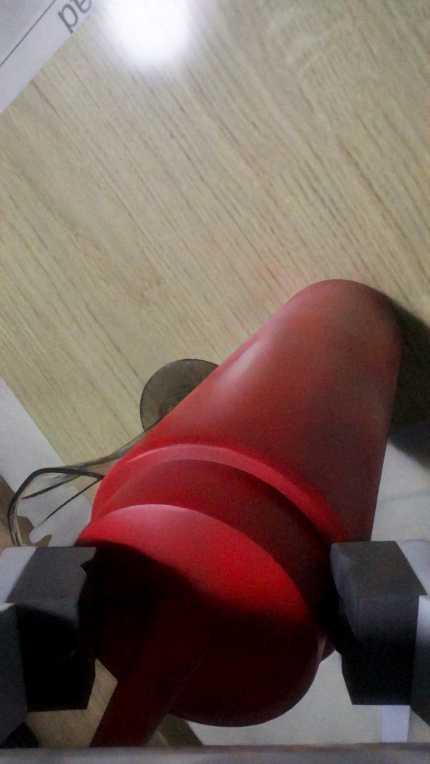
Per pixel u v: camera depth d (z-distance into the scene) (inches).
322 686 12.98
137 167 10.01
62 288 11.39
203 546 3.53
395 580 3.16
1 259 11.62
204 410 4.50
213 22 8.80
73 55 9.69
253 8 8.56
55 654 3.12
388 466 10.56
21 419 13.14
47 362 12.16
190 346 10.90
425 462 10.30
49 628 3.07
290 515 3.78
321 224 9.33
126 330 11.24
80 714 21.61
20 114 10.38
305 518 3.87
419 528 10.80
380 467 5.48
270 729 14.02
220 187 9.66
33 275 11.51
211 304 10.46
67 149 10.32
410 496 10.63
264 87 8.89
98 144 10.10
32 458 13.45
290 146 9.07
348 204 9.09
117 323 11.25
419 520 10.74
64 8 9.57
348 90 8.53
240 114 9.14
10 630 3.00
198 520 3.49
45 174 10.64
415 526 10.81
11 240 11.39
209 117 9.32
